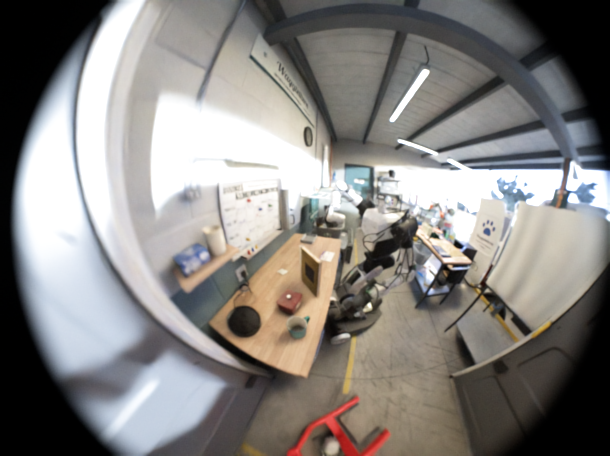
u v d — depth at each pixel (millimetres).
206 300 365
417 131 1447
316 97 1242
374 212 763
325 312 529
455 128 652
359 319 1058
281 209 1053
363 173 3636
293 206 1121
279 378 500
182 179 246
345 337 850
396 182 3317
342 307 532
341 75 680
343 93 1065
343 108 1522
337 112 1706
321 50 322
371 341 873
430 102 545
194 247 298
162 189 174
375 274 831
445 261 805
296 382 482
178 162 208
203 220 381
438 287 1027
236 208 558
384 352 695
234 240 567
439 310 906
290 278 762
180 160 212
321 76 736
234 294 566
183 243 286
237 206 563
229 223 523
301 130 1152
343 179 3790
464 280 1158
